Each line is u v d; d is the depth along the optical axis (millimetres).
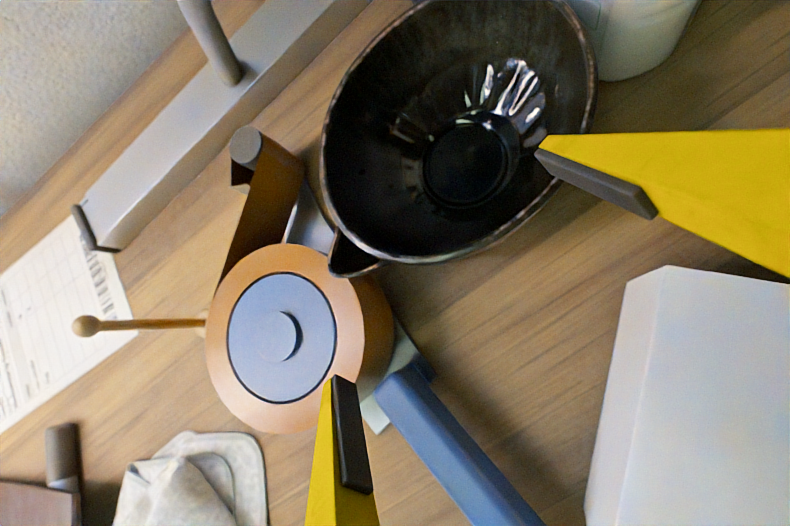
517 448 240
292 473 283
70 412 355
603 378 230
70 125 397
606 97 244
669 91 234
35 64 340
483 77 241
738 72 224
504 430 243
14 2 301
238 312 246
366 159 248
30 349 377
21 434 371
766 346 146
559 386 236
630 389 175
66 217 381
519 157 239
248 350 241
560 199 246
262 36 299
